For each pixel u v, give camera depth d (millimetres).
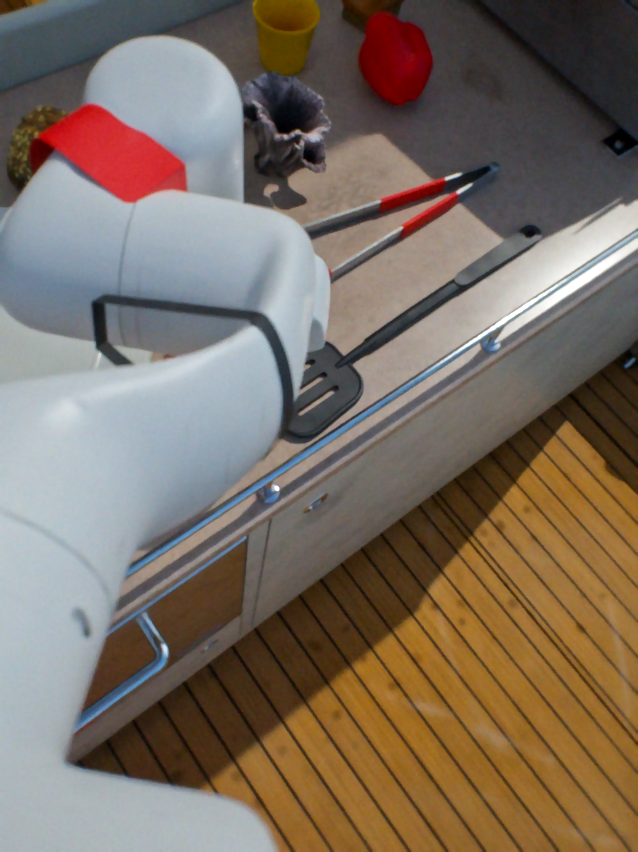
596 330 1053
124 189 295
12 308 302
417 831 1287
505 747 1365
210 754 1300
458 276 685
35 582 169
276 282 269
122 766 1275
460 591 1483
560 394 1511
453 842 1286
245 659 1377
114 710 996
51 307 297
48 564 174
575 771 1361
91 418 203
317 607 1434
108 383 209
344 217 700
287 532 759
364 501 940
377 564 1486
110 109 310
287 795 1287
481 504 1572
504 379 871
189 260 288
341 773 1312
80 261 286
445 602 1470
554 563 1534
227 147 327
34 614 166
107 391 207
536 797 1334
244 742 1315
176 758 1291
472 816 1308
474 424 1025
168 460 221
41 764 154
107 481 202
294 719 1342
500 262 700
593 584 1524
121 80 314
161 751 1293
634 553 1566
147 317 296
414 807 1303
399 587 1471
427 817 1298
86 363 605
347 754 1327
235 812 156
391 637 1427
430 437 865
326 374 632
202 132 314
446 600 1472
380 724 1356
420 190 721
